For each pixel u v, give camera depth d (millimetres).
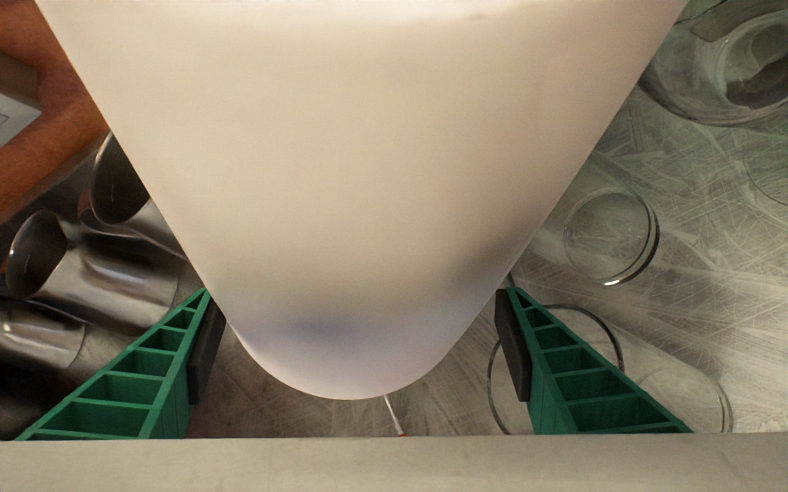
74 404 136
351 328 132
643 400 141
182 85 63
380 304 118
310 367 174
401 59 56
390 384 203
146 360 154
